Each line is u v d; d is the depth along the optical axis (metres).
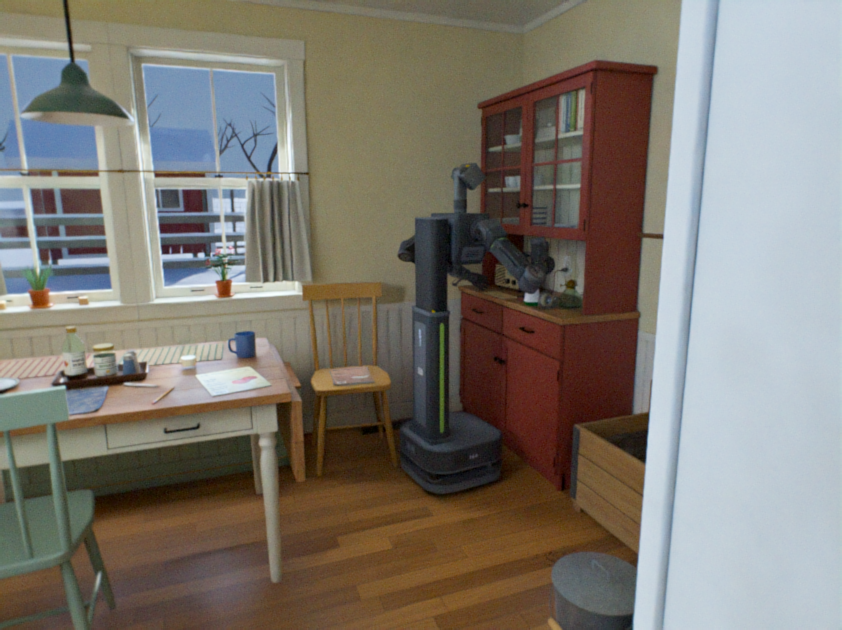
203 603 1.972
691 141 0.220
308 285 3.107
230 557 2.228
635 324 2.702
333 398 3.460
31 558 1.484
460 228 2.513
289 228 3.103
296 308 3.277
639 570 0.267
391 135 3.291
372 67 3.182
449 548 2.278
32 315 2.800
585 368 2.643
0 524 1.644
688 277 0.229
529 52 3.431
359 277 3.379
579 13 2.963
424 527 2.426
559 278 3.270
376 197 3.327
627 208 2.586
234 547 2.293
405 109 3.293
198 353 2.393
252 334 2.327
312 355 3.363
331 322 3.367
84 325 2.897
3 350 2.795
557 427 2.652
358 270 3.369
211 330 3.131
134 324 2.978
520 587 2.045
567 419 2.660
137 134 2.860
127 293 2.931
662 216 2.530
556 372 2.615
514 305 2.913
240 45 2.905
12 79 2.733
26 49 2.728
